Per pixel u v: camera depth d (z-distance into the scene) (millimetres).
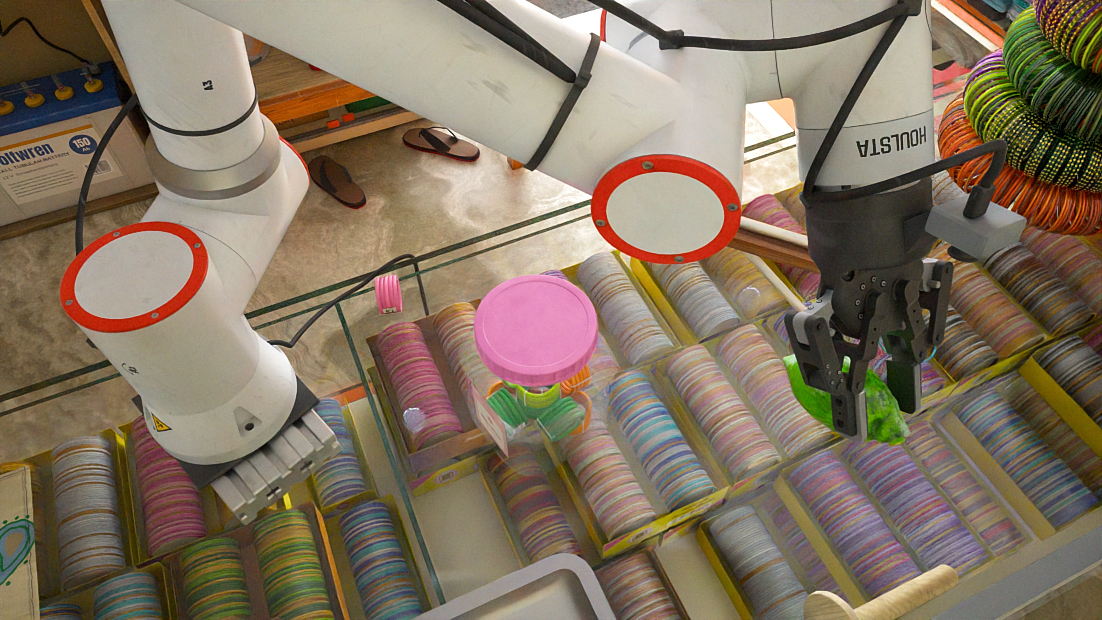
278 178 712
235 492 744
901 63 420
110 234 653
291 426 787
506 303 709
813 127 451
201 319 636
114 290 617
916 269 503
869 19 390
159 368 642
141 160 2303
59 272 2197
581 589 711
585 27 2903
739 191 388
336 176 2402
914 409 532
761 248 940
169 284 621
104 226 2302
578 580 714
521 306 707
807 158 464
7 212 2247
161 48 555
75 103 2110
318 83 1914
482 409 760
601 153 385
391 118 2514
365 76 371
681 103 390
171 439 733
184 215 670
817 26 422
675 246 418
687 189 383
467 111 376
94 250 643
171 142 633
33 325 2086
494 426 753
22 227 2274
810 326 466
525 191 2386
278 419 770
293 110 1953
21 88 2149
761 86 452
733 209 388
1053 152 899
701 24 436
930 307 524
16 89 2147
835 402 511
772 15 428
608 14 468
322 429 785
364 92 2002
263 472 757
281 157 713
